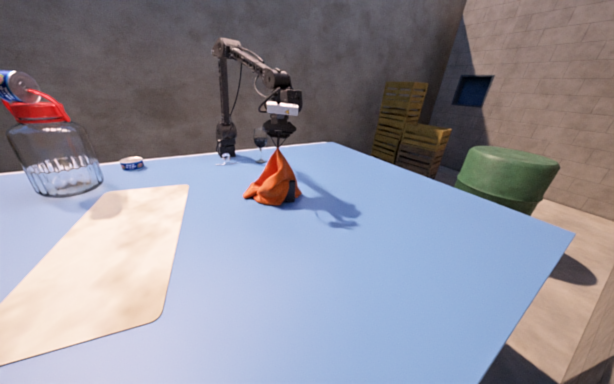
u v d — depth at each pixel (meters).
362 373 0.322
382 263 0.530
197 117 2.591
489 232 0.681
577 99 2.685
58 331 0.346
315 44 2.964
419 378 0.320
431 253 0.574
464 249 0.598
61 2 1.760
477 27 3.417
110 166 0.979
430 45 4.092
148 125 2.380
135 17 2.004
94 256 0.491
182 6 2.135
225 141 1.153
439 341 0.370
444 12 3.937
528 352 1.185
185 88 2.416
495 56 3.286
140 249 0.520
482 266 0.541
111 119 2.204
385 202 0.823
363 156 1.377
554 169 1.497
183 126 2.554
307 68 3.043
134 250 0.516
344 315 0.402
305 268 0.500
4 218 0.599
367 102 3.863
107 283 0.430
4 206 0.650
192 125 2.598
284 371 0.318
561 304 1.481
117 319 0.368
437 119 4.165
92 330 0.350
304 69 3.027
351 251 0.562
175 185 0.840
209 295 0.423
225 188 0.848
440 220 0.729
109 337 0.345
